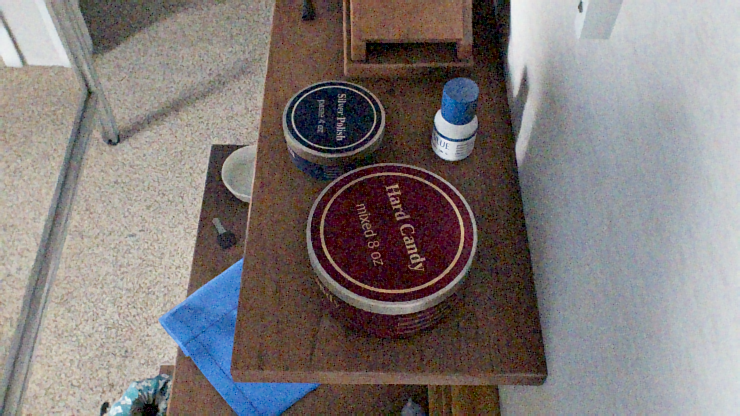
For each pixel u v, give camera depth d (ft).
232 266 3.082
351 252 1.463
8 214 6.281
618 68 1.116
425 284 1.424
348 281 1.424
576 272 1.316
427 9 1.870
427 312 1.460
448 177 1.784
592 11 1.115
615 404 1.109
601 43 1.196
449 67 1.916
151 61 7.392
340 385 2.840
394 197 1.544
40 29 6.943
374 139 1.713
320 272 1.438
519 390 1.761
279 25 2.090
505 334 1.545
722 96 0.795
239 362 1.497
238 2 7.919
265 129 1.862
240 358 1.502
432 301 1.417
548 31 1.535
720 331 0.792
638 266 1.026
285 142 1.838
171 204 6.364
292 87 1.949
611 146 1.142
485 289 1.606
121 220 6.255
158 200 6.387
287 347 1.518
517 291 1.605
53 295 5.842
